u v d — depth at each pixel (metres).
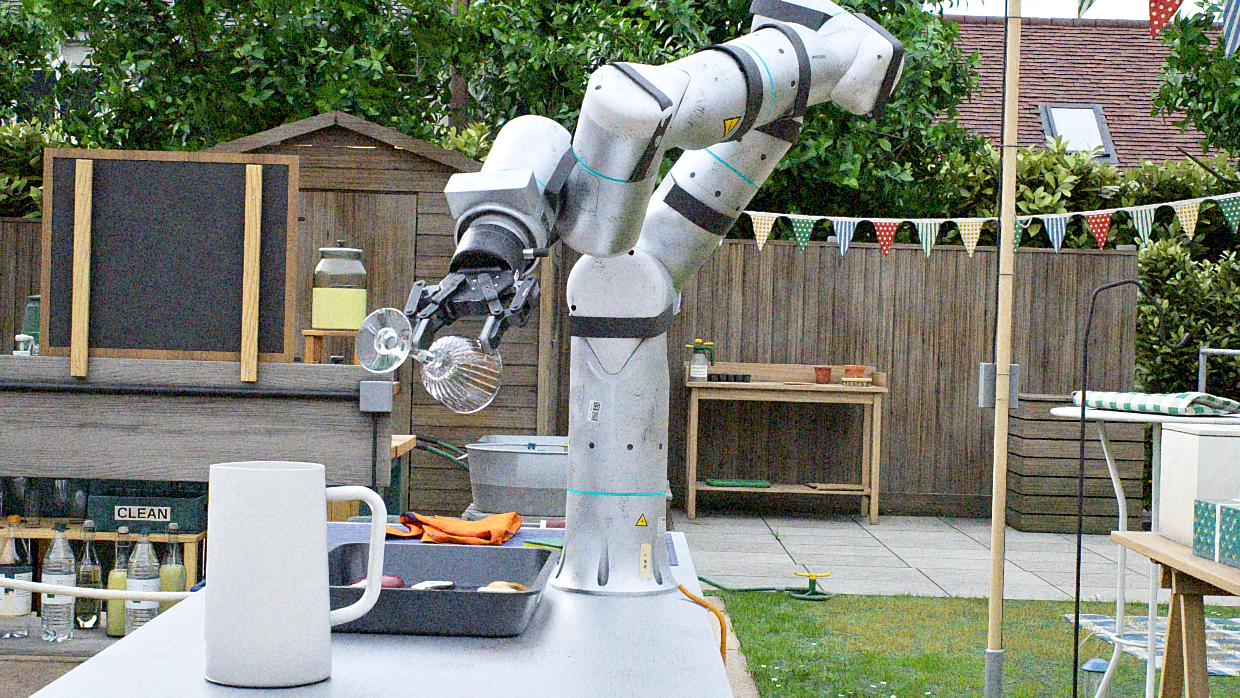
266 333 4.759
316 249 9.986
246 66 15.068
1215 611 8.084
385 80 15.273
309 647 1.587
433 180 9.984
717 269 11.881
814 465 11.897
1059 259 11.871
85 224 4.727
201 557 6.983
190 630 1.846
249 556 1.572
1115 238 17.822
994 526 5.620
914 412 11.886
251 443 4.753
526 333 9.992
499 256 1.884
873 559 9.536
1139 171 18.753
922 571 9.118
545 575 1.964
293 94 15.023
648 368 2.186
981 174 17.991
